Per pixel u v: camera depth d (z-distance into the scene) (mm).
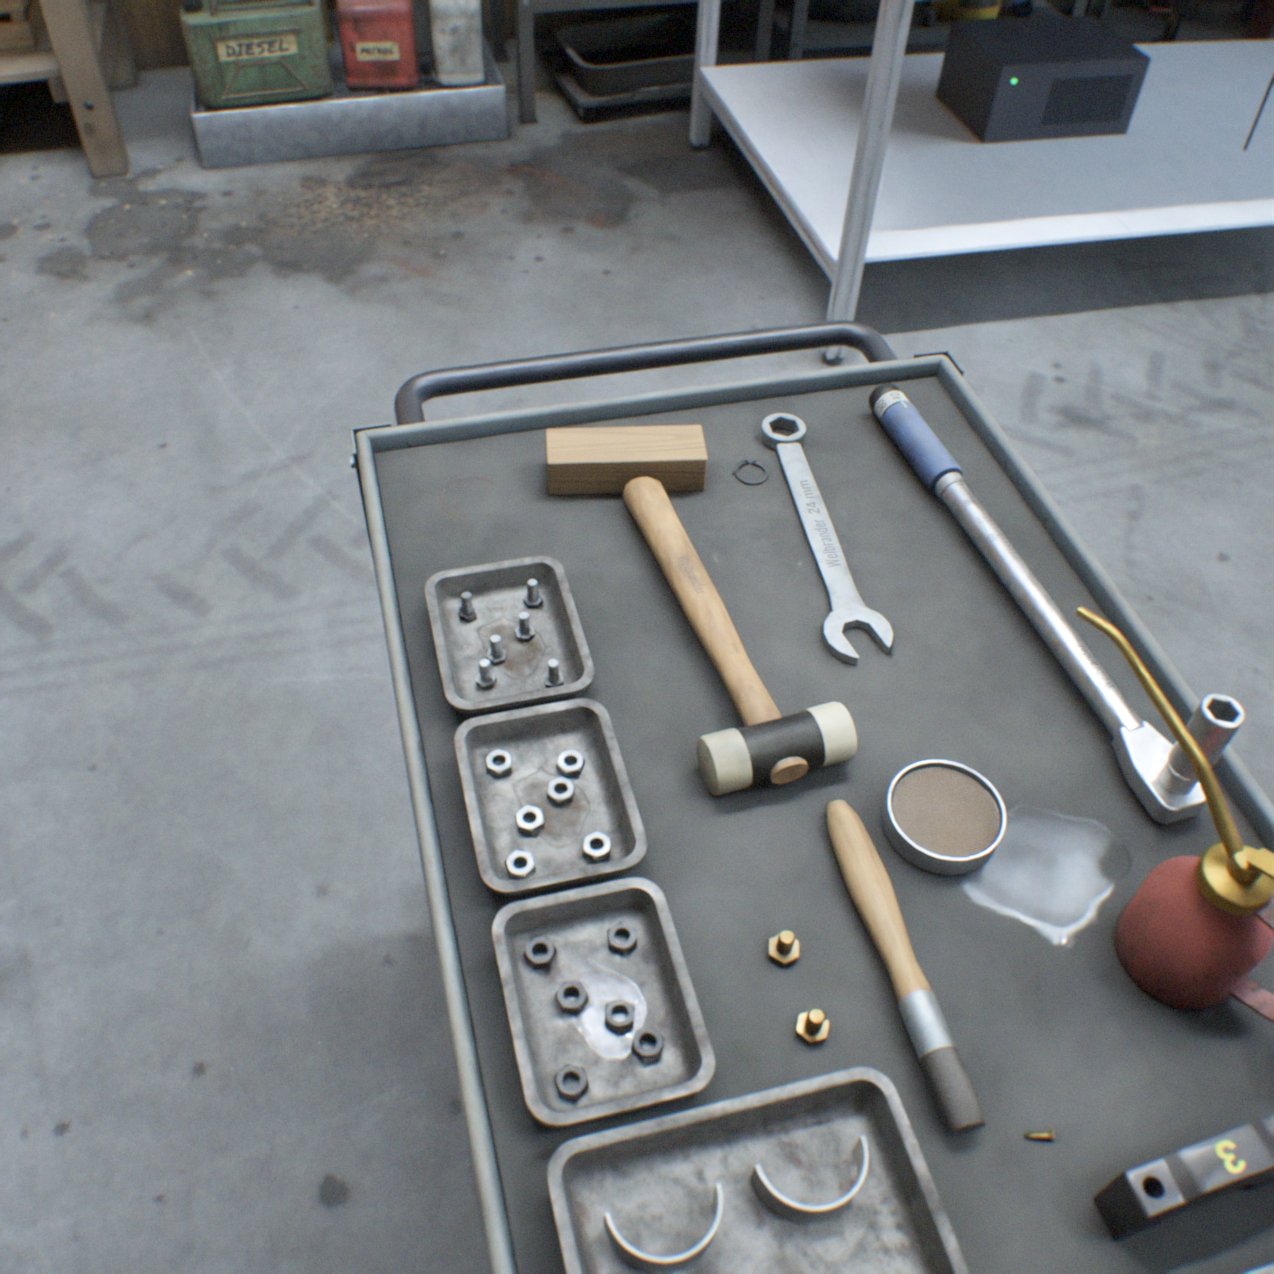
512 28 3627
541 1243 577
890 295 2682
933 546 928
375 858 1651
